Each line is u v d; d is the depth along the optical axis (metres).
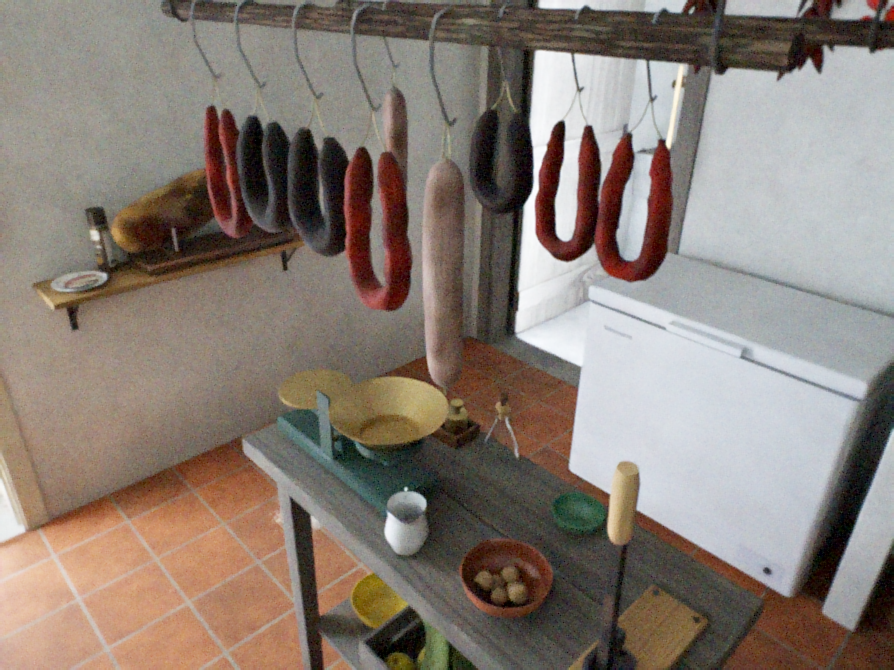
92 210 2.116
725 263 2.579
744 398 2.034
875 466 2.405
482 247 3.508
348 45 2.634
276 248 2.466
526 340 3.778
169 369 2.580
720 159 2.469
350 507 1.294
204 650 1.984
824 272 2.327
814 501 1.973
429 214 0.738
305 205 0.949
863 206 2.177
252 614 2.100
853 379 1.786
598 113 3.639
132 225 2.124
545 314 3.961
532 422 3.060
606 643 0.881
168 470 2.716
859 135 2.124
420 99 2.977
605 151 3.784
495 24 0.612
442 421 1.214
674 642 1.011
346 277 3.035
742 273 2.542
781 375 1.927
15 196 2.026
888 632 2.078
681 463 2.280
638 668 0.971
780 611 2.143
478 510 1.293
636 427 2.374
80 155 2.110
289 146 0.976
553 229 1.086
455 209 0.732
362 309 3.170
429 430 1.223
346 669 1.936
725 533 2.237
